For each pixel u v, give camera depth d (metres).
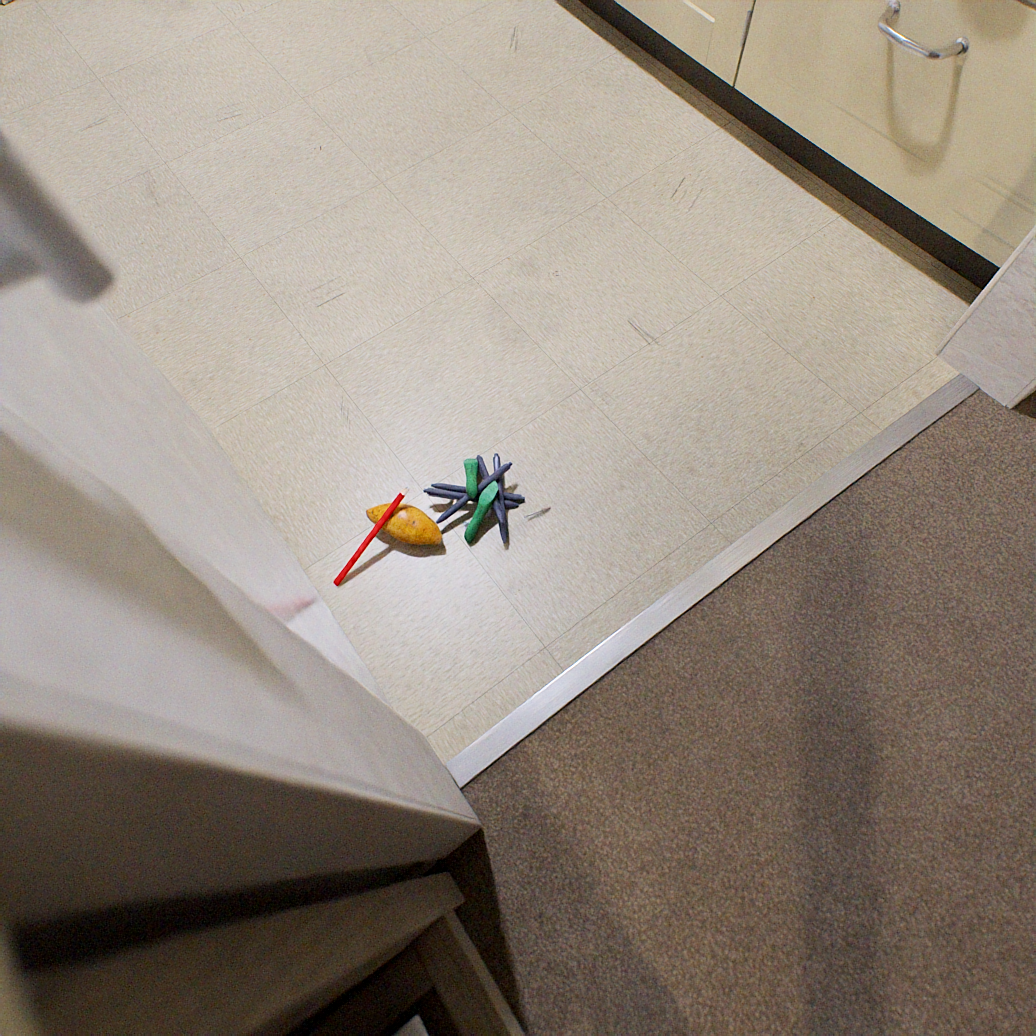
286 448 1.088
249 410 1.122
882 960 0.774
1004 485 1.005
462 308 1.193
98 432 0.371
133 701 0.170
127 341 0.804
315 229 1.287
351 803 0.324
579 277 1.211
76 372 0.424
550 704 0.898
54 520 0.200
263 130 1.406
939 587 0.946
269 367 1.157
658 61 1.440
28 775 0.138
